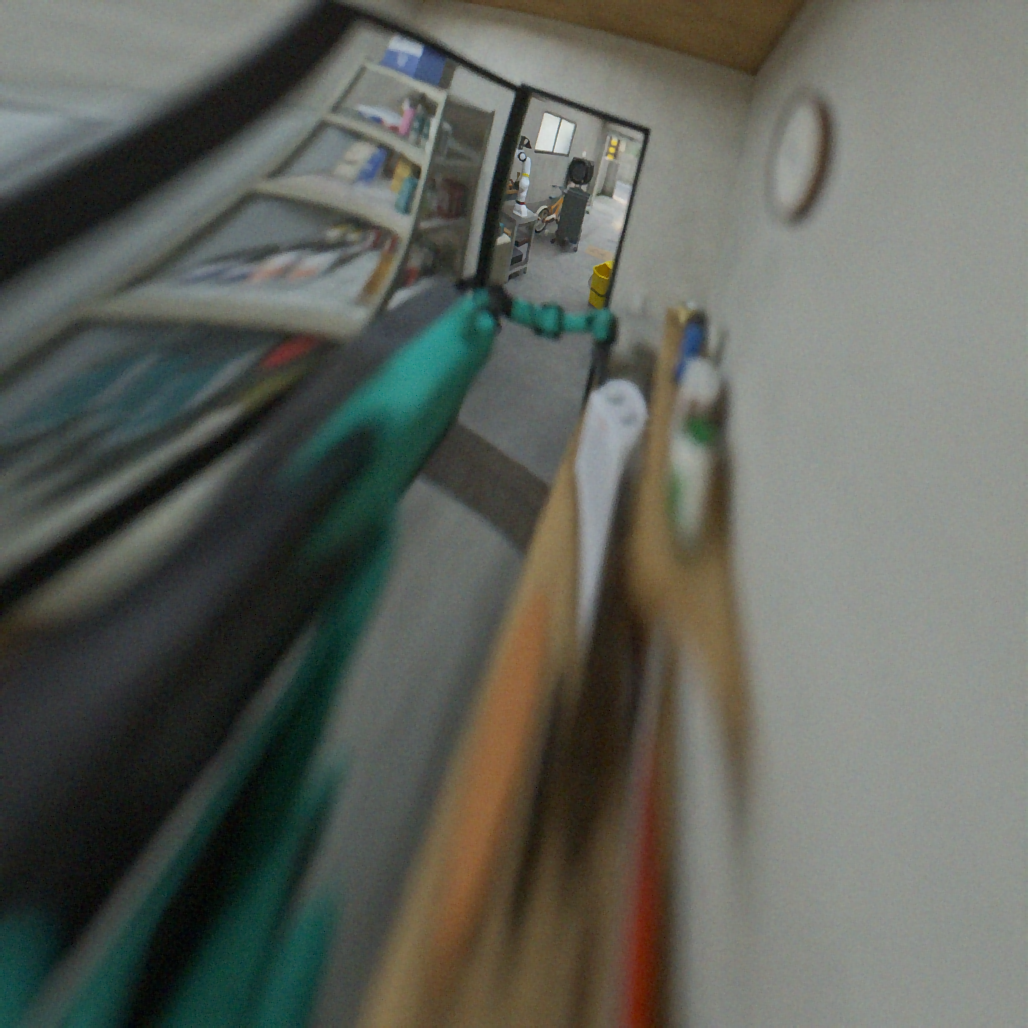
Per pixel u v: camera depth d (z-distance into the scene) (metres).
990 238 0.141
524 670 0.465
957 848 0.162
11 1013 0.419
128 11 1.050
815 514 0.222
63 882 0.433
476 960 0.410
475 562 0.919
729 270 0.883
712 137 1.230
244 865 0.503
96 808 0.442
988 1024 0.161
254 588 0.348
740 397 0.448
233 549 0.342
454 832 0.429
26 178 0.417
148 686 0.314
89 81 1.049
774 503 0.274
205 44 1.112
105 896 0.439
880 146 0.273
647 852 0.411
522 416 1.244
